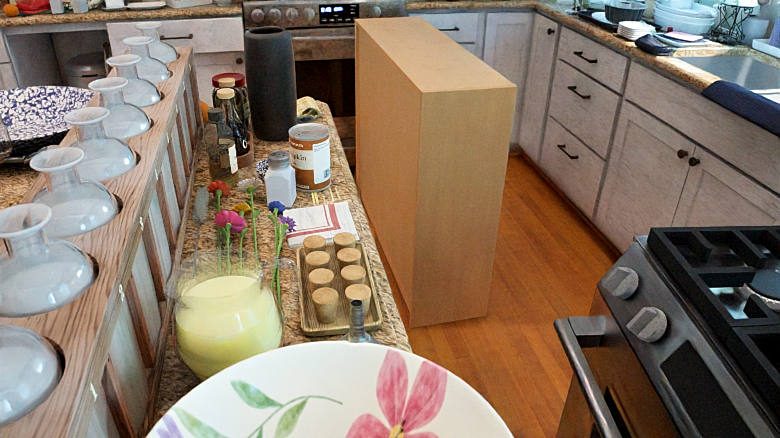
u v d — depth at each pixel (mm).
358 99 2652
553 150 2864
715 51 2162
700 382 736
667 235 934
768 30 2239
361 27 2363
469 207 1897
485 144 1789
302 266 871
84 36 3074
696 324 782
